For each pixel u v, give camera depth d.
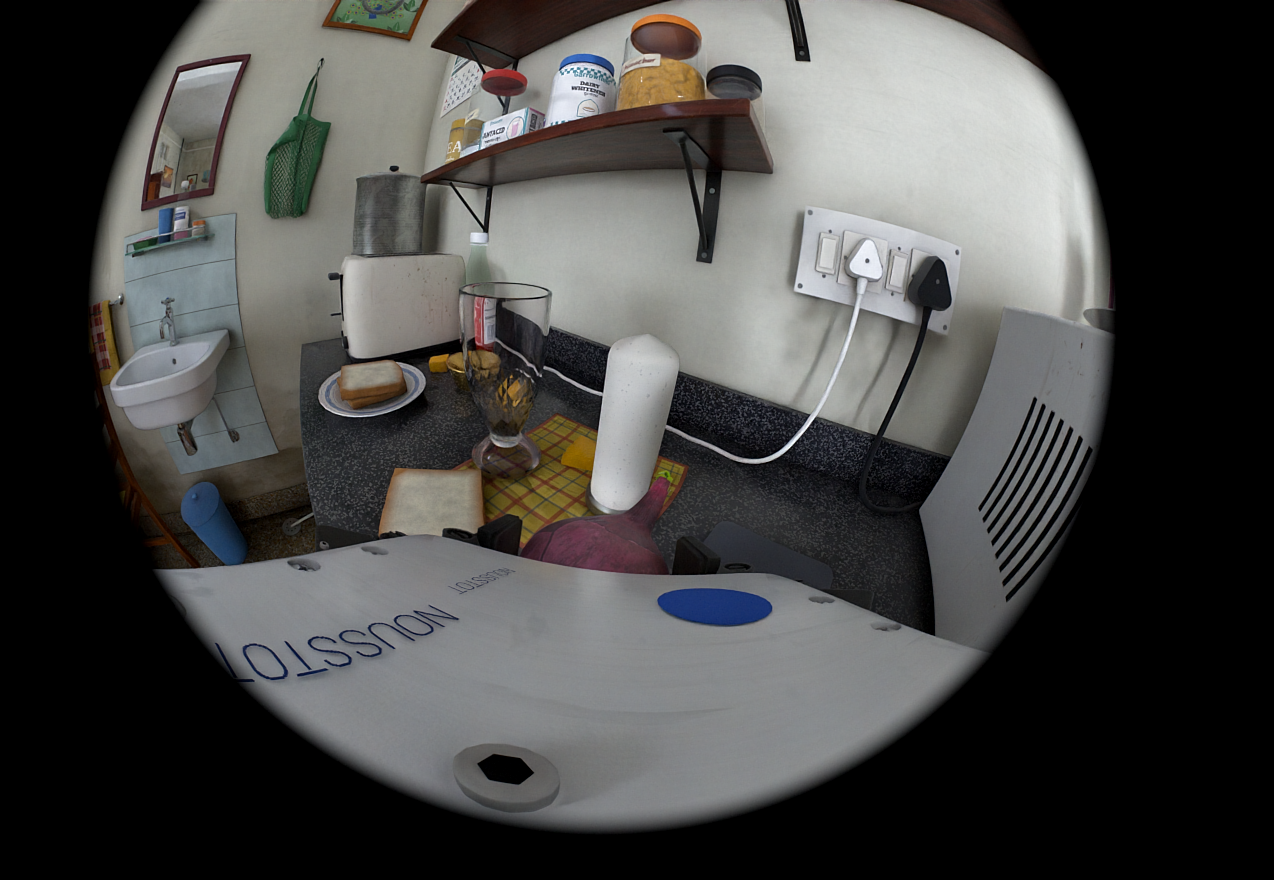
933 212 0.183
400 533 0.064
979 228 0.137
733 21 0.270
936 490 0.149
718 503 0.259
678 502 0.261
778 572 0.163
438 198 0.864
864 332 0.265
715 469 0.313
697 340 0.405
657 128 0.249
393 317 0.451
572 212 0.512
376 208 0.640
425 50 0.726
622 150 0.334
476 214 0.712
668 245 0.412
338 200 0.721
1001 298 0.124
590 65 0.318
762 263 0.336
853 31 0.167
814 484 0.272
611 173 0.452
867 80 0.189
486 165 0.447
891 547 0.147
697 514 0.245
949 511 0.108
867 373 0.264
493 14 0.360
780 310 0.330
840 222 0.239
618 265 0.469
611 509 0.232
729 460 0.330
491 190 0.655
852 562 0.151
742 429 0.360
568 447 0.307
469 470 0.254
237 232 0.425
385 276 0.425
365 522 0.165
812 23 0.201
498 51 0.505
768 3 0.225
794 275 0.313
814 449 0.299
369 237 0.655
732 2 0.257
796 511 0.235
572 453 0.300
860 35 0.164
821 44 0.208
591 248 0.497
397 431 0.297
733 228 0.352
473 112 0.455
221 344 0.370
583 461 0.298
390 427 0.299
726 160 0.302
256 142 0.377
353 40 0.481
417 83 0.776
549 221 0.550
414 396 0.351
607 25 0.398
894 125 0.187
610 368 0.214
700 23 0.301
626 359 0.202
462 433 0.326
